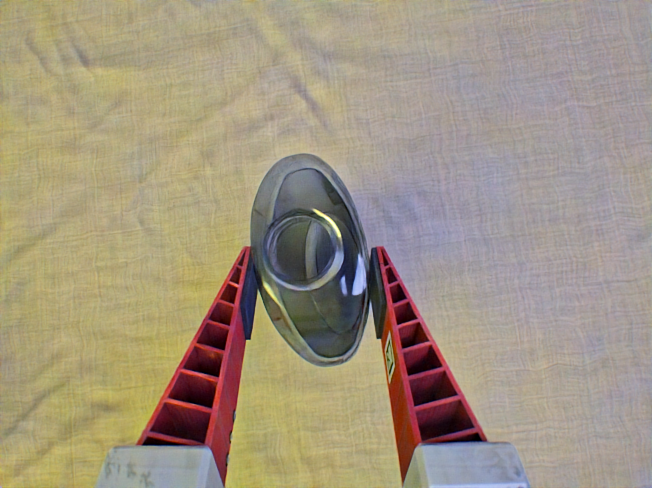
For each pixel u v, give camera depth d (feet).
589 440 0.947
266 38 1.157
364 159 1.085
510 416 0.970
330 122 1.107
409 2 1.132
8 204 1.164
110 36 1.205
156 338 1.073
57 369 1.087
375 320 0.521
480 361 0.993
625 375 0.958
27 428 1.073
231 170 1.115
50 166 1.167
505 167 1.048
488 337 0.998
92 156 1.159
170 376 1.057
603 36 1.070
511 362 0.986
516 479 0.307
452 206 1.048
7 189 1.171
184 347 1.063
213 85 1.153
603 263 0.996
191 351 0.413
